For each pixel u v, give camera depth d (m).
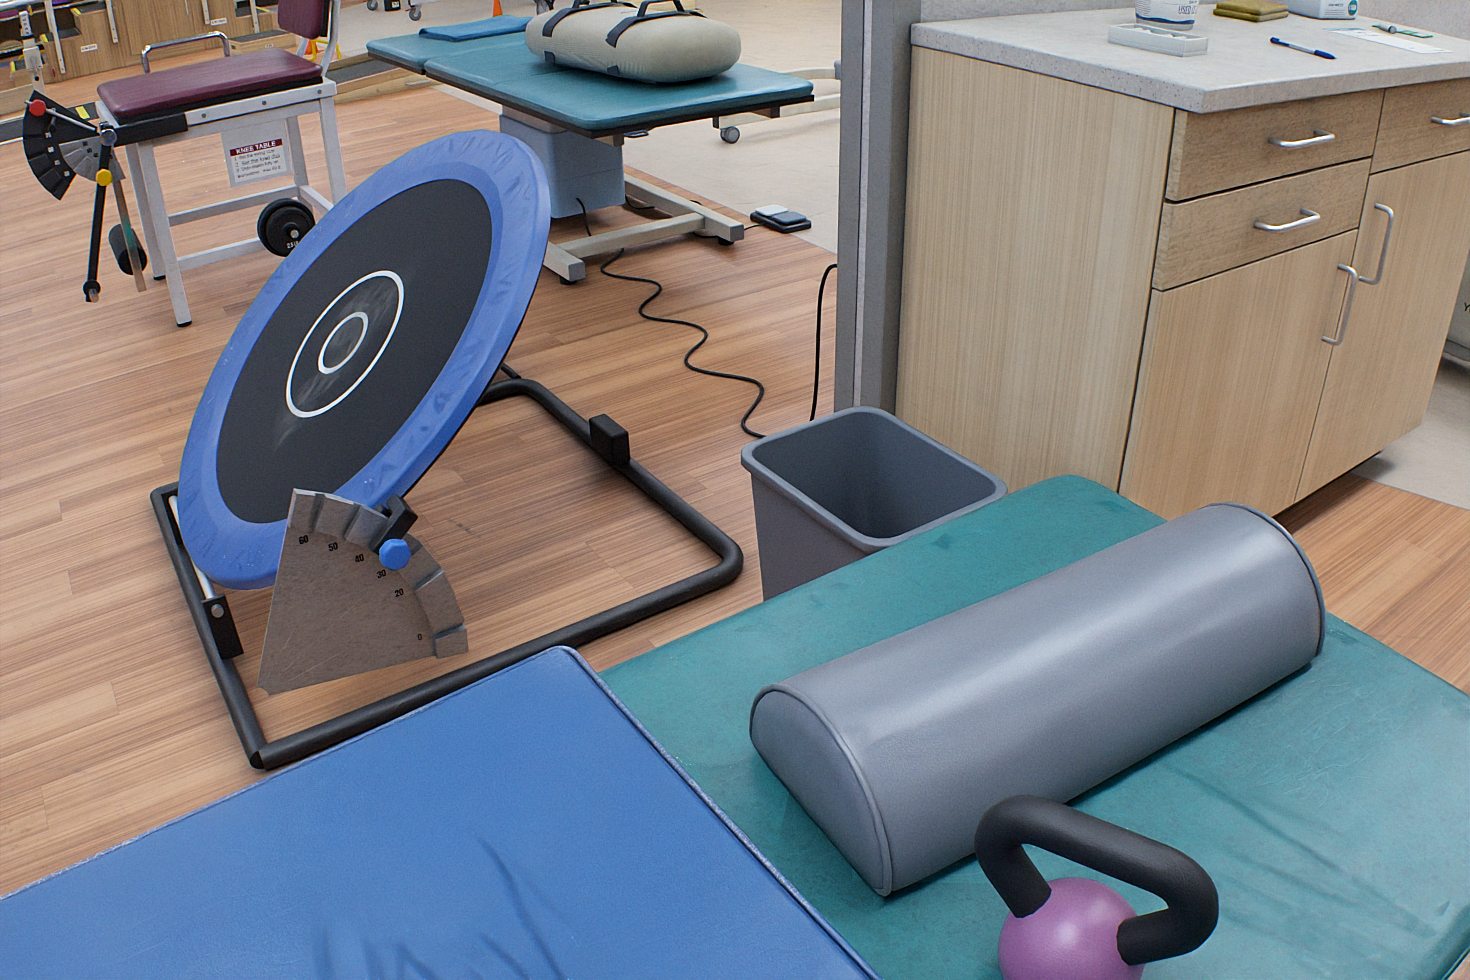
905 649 0.771
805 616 0.969
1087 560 0.874
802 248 3.396
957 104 1.594
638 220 3.660
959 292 1.724
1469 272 2.510
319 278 2.017
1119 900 0.607
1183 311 1.451
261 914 0.593
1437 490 2.163
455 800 0.670
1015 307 1.634
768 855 0.742
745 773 0.810
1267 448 1.776
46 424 2.527
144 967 0.555
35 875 1.367
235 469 1.848
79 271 3.500
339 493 1.594
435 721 0.717
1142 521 1.086
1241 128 1.358
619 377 2.647
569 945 0.600
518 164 1.752
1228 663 0.815
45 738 1.601
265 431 1.846
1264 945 0.658
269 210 2.978
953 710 0.725
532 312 3.003
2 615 1.871
